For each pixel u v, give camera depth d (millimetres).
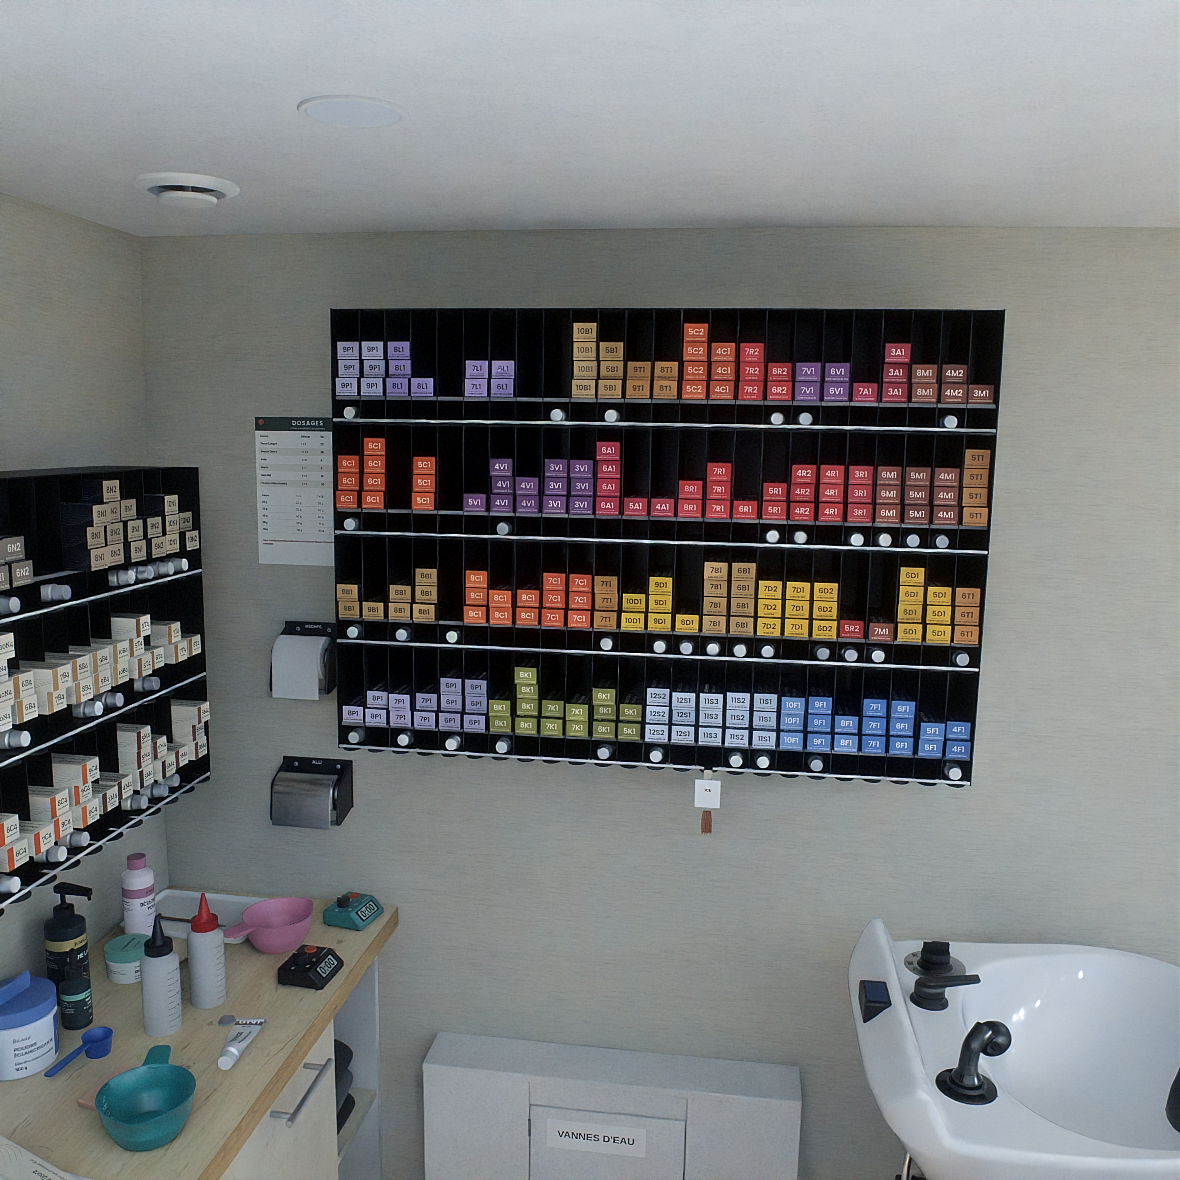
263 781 2115
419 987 2133
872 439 1728
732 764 1786
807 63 1004
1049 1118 1654
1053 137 1229
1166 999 1690
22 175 1493
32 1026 1515
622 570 1788
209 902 2102
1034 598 1846
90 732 1667
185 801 2148
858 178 1456
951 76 1029
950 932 1956
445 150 1348
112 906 1980
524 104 1150
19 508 1503
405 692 1858
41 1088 1496
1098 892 1905
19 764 1501
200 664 1931
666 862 2017
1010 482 1823
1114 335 1763
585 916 2057
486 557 1967
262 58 1011
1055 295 1767
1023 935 1937
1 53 994
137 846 2060
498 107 1163
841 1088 2033
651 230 1848
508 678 1986
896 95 1093
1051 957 1787
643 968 2056
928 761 1849
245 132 1271
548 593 1796
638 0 863
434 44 971
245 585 2058
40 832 1475
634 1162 1998
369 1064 2154
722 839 1994
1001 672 1873
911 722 1738
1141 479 1790
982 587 1693
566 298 1887
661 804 2001
